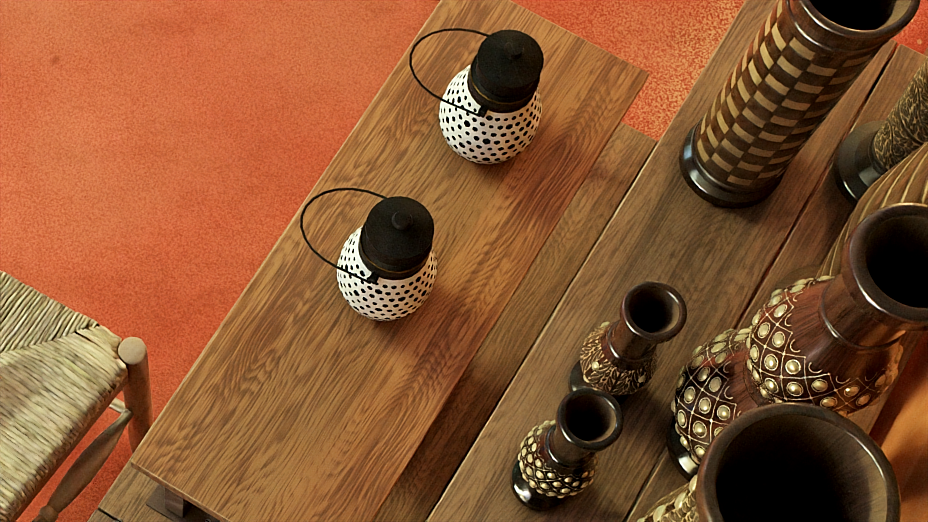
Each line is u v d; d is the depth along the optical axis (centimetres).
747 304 149.5
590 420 130.2
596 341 138.2
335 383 165.3
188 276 275.4
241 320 167.5
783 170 147.8
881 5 129.1
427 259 157.4
